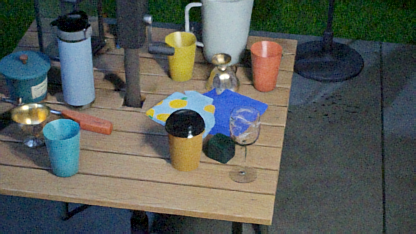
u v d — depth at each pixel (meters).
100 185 1.920
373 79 3.690
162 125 2.116
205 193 1.901
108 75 2.306
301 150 3.261
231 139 1.989
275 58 2.179
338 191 3.061
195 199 1.884
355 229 2.895
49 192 1.897
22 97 2.168
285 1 4.308
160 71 2.326
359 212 2.967
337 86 3.640
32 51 2.216
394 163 3.200
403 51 3.892
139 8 2.015
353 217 2.945
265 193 1.909
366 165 3.188
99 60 2.370
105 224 2.901
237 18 2.267
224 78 2.219
